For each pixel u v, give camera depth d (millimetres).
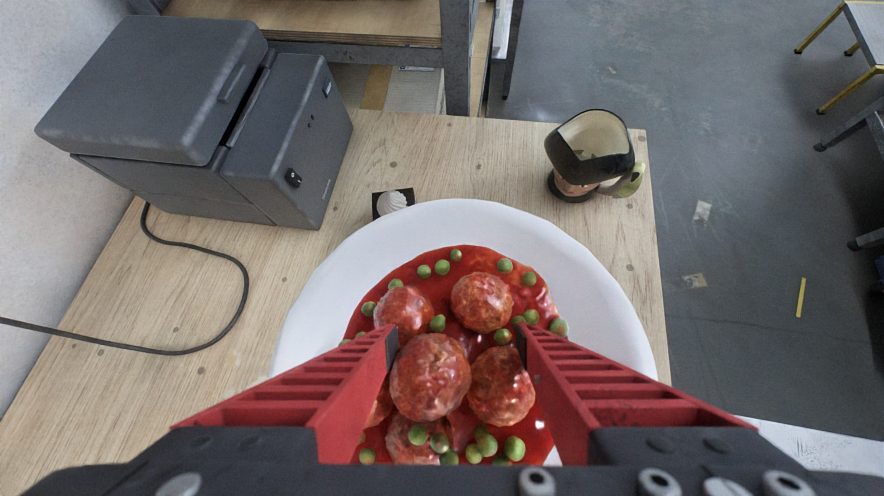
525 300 192
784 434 343
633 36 1709
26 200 371
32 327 291
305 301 201
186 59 334
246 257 421
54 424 356
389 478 52
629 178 370
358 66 694
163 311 399
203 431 76
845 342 1086
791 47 1613
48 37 372
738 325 1126
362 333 195
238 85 343
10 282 366
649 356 161
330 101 412
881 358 1061
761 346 1096
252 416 88
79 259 426
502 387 154
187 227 444
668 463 62
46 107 378
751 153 1391
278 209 381
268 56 381
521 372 157
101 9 418
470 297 174
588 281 182
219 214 424
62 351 387
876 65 1245
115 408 359
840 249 1208
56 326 411
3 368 369
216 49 337
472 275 184
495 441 160
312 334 199
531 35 1759
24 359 385
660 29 1718
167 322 393
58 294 409
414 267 211
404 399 143
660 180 1366
